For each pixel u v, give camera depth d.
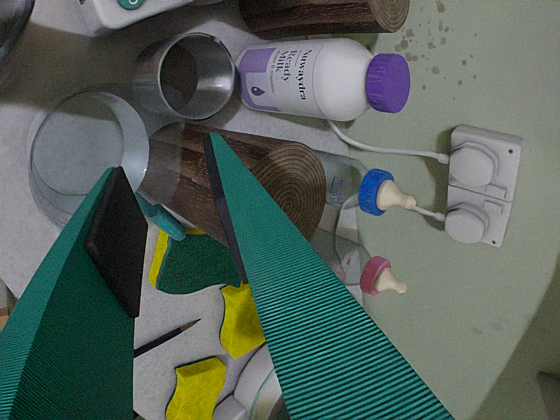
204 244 0.332
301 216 0.226
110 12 0.187
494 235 0.377
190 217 0.235
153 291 0.332
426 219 0.488
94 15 0.187
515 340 0.460
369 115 0.464
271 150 0.191
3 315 0.202
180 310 0.364
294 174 0.210
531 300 0.404
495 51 0.288
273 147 0.192
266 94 0.297
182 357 0.385
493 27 0.275
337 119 0.274
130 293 0.055
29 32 0.183
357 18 0.234
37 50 0.192
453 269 0.496
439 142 0.404
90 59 0.225
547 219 0.335
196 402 0.386
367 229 0.602
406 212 0.511
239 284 0.381
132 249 0.064
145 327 0.335
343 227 0.560
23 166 0.211
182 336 0.376
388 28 0.240
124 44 0.240
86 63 0.224
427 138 0.414
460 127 0.358
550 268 0.359
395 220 0.538
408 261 0.566
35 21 0.183
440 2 0.300
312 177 0.223
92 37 0.219
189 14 0.271
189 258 0.323
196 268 0.332
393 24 0.244
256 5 0.287
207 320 0.399
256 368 0.455
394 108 0.241
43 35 0.191
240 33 0.316
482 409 0.618
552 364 0.417
